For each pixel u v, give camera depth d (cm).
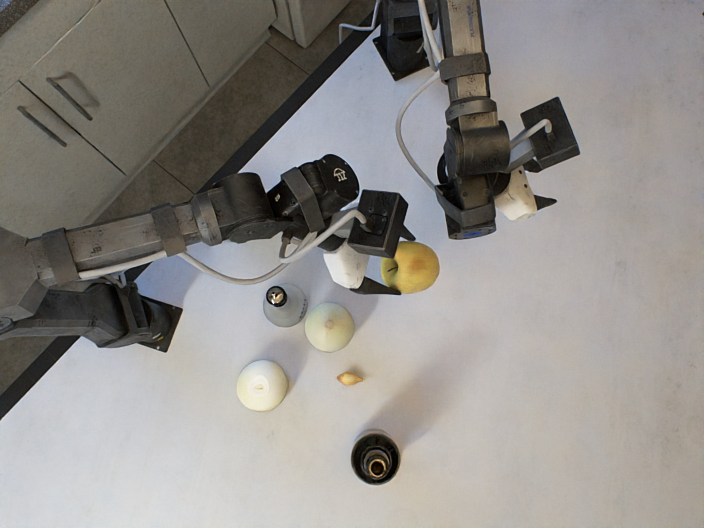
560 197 95.7
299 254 54.6
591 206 95.4
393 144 97.8
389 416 88.4
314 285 92.8
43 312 63.0
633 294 92.2
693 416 88.2
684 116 98.7
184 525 85.2
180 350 90.7
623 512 85.3
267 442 87.7
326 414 88.5
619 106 99.1
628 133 98.1
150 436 87.9
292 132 98.4
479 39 58.0
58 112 135.9
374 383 89.4
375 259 93.6
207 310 92.0
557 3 103.4
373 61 101.2
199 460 87.1
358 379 88.3
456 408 88.6
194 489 86.3
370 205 59.1
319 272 93.2
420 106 99.3
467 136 57.3
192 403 88.9
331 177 58.2
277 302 78.8
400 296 92.3
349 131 98.4
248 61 201.5
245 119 196.8
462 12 57.7
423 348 90.5
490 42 101.9
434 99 99.6
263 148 97.8
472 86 58.2
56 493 86.2
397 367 89.9
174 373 89.9
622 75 100.4
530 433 87.7
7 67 116.3
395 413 88.5
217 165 193.3
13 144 131.0
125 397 89.2
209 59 171.9
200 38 161.7
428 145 97.8
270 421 88.3
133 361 90.3
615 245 93.9
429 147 97.7
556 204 95.5
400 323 91.4
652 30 102.2
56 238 51.0
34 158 139.3
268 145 97.9
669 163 96.9
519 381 89.4
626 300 92.0
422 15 57.8
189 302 92.3
